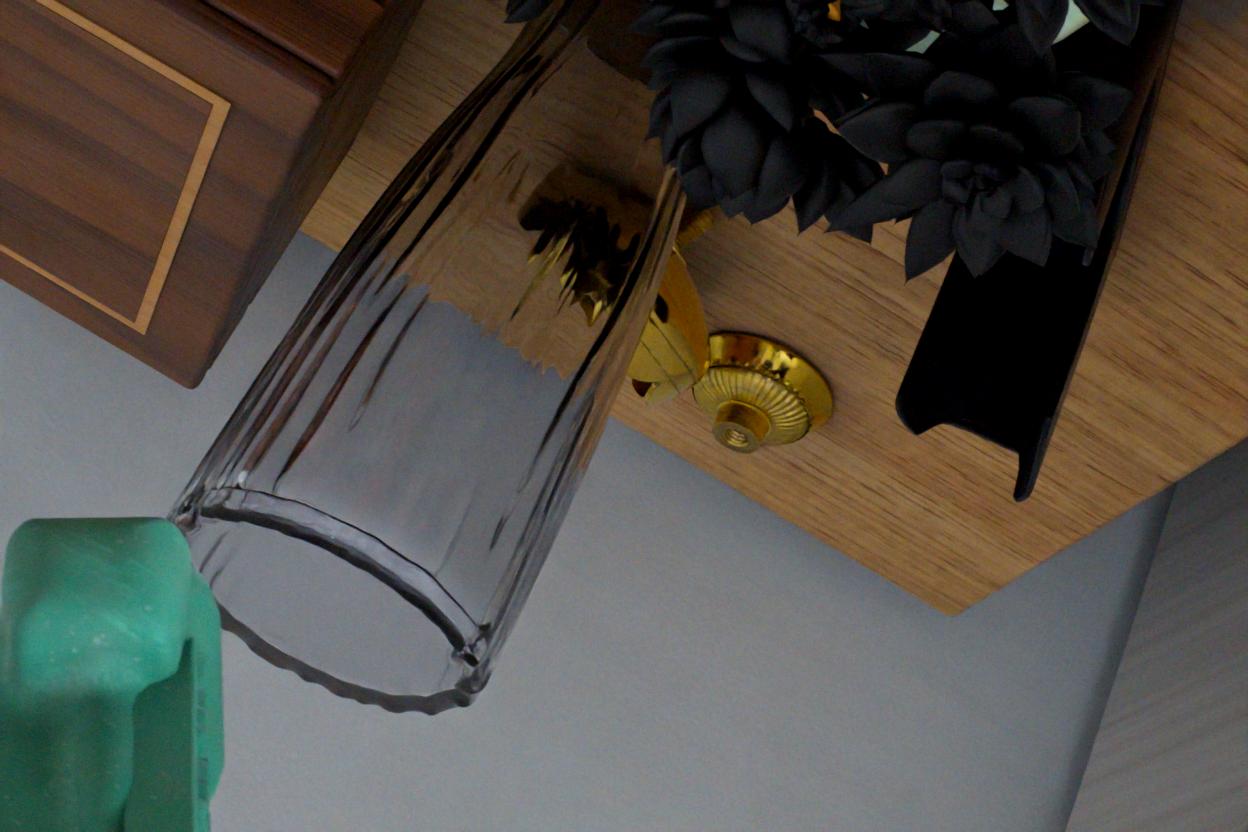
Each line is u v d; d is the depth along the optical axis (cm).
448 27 61.5
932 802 76.5
